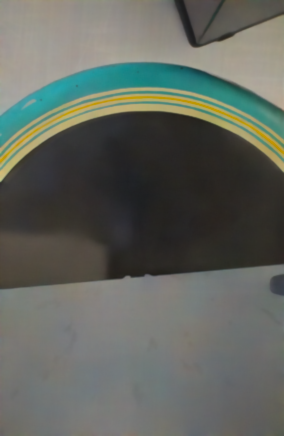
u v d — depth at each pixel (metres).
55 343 0.056
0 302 0.076
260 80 0.244
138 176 0.197
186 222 0.201
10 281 0.206
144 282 0.081
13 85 0.245
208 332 0.055
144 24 0.239
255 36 0.240
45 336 0.059
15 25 0.239
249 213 0.200
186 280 0.079
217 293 0.070
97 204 0.199
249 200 0.199
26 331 0.061
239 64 0.242
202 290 0.073
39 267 0.204
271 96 0.245
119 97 0.191
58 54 0.242
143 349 0.052
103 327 0.060
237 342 0.051
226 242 0.202
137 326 0.059
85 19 0.238
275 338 0.052
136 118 0.193
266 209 0.200
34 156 0.195
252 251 0.203
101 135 0.194
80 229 0.201
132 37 0.240
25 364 0.051
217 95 0.192
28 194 0.198
